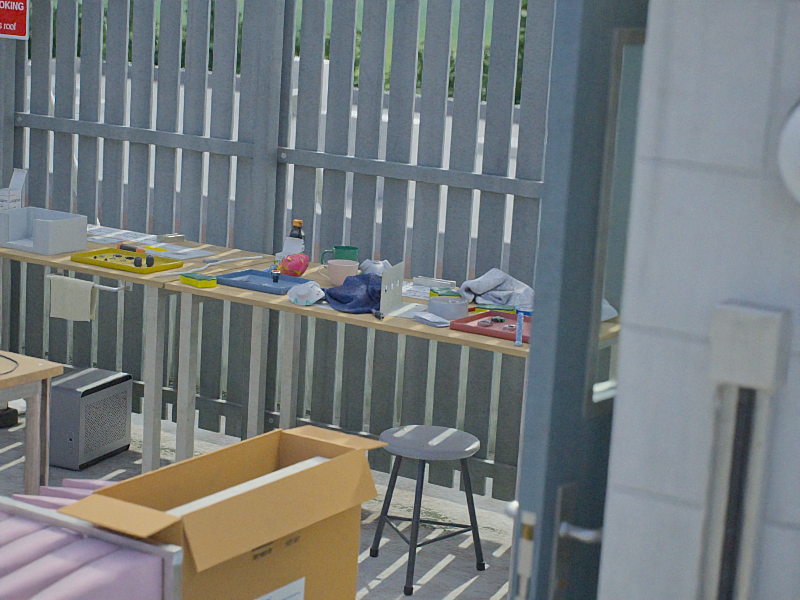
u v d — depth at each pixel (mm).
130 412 6396
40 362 4219
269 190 6016
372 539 5636
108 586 3144
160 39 6262
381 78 5806
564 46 2493
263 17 5908
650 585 2437
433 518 5881
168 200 6339
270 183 6014
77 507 3336
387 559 5460
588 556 2730
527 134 5554
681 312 2359
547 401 2580
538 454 2600
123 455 6370
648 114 2346
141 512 3319
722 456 2341
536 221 5578
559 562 2658
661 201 2353
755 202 2284
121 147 6420
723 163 2300
